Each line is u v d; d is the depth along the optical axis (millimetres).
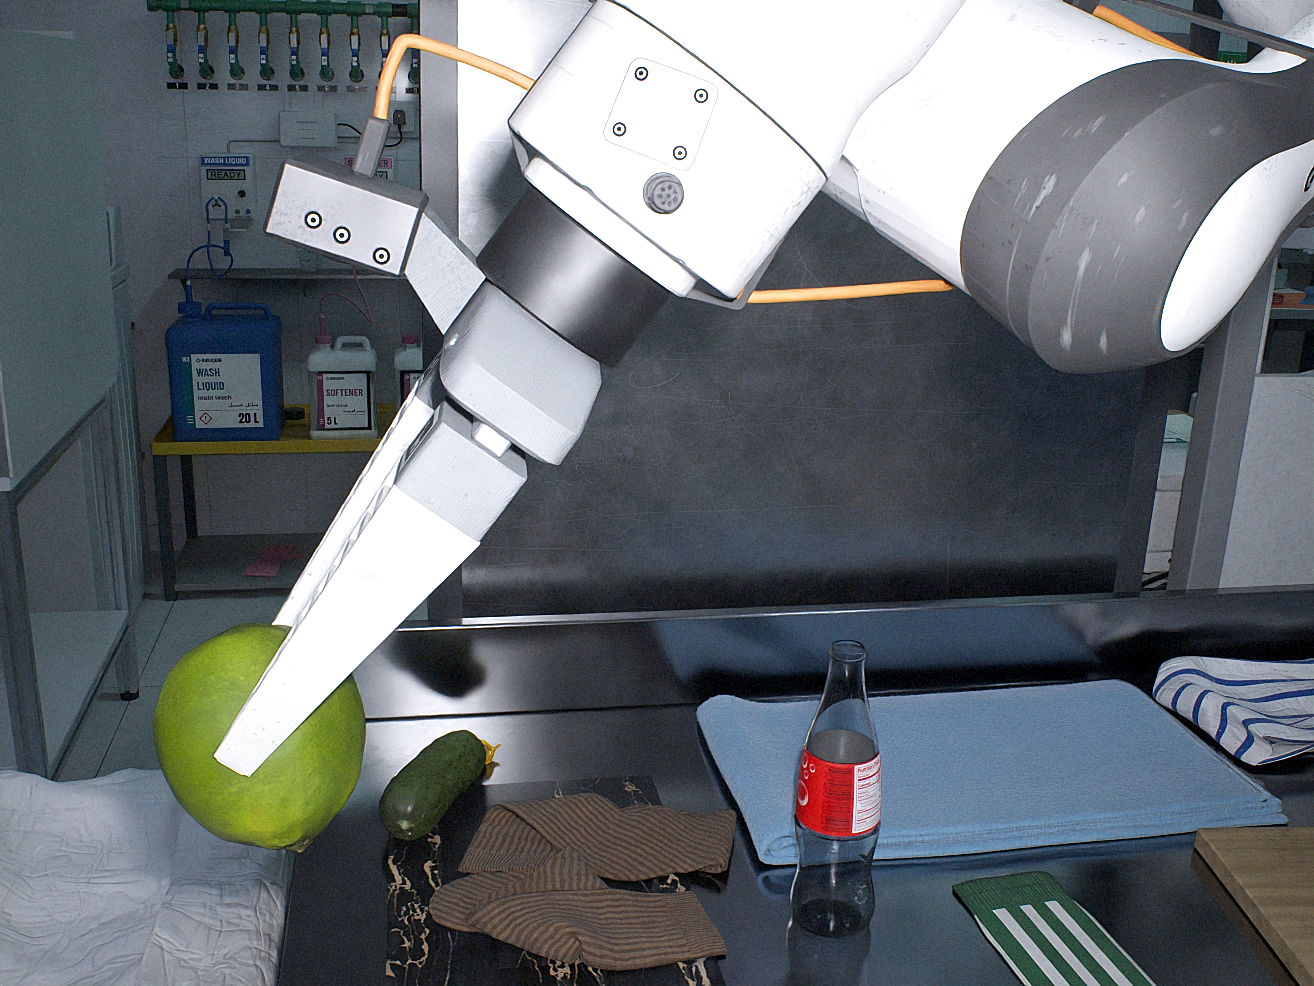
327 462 4000
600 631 1181
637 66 350
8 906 1172
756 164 357
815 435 1230
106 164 3636
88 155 2577
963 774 1072
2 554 2100
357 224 368
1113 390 1272
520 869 932
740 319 1183
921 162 398
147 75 3585
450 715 1182
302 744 407
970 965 857
